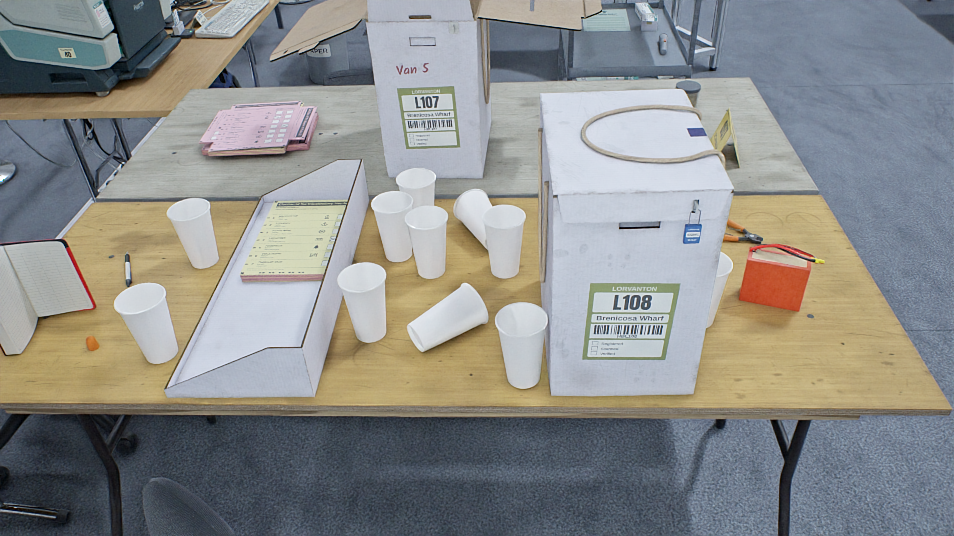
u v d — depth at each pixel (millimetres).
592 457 2131
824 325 1418
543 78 4316
